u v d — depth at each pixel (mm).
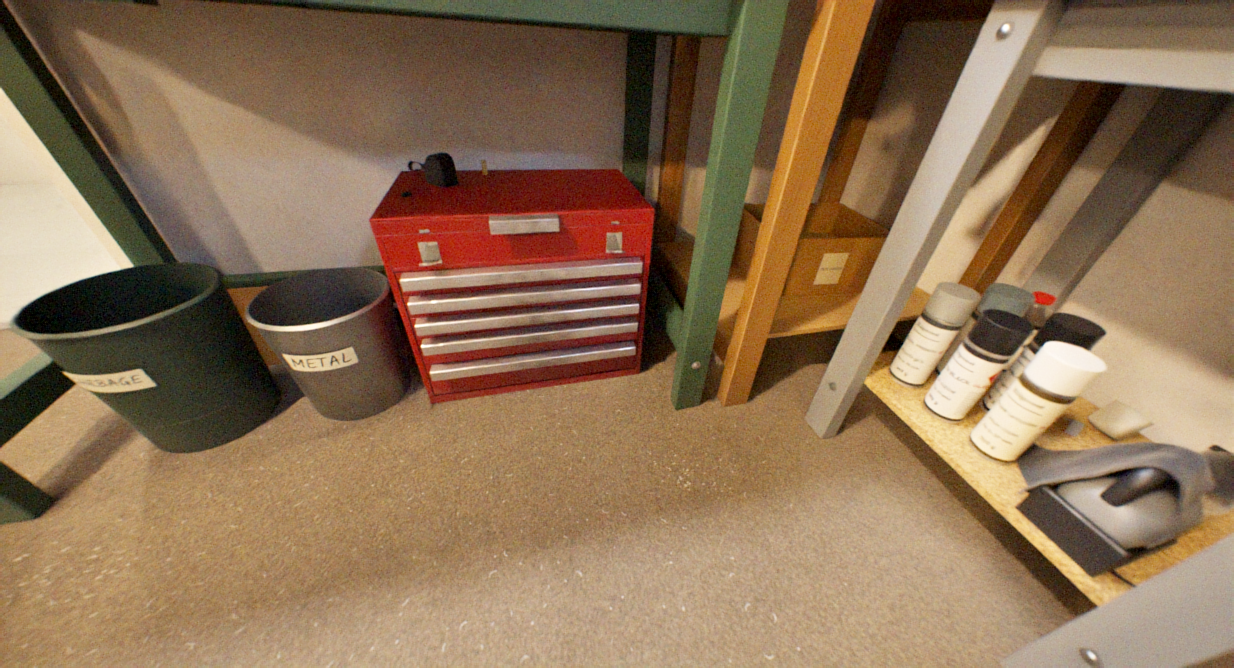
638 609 611
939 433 695
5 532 647
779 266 753
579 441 858
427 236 703
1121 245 762
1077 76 462
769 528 726
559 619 595
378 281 880
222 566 625
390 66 907
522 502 739
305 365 752
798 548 700
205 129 886
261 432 829
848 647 587
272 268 1084
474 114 1003
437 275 729
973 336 645
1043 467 616
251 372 806
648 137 1088
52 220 1565
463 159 1054
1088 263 777
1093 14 444
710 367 1080
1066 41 468
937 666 575
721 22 545
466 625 582
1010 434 616
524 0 478
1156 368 737
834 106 601
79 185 840
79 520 668
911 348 756
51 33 752
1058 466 594
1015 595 659
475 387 925
